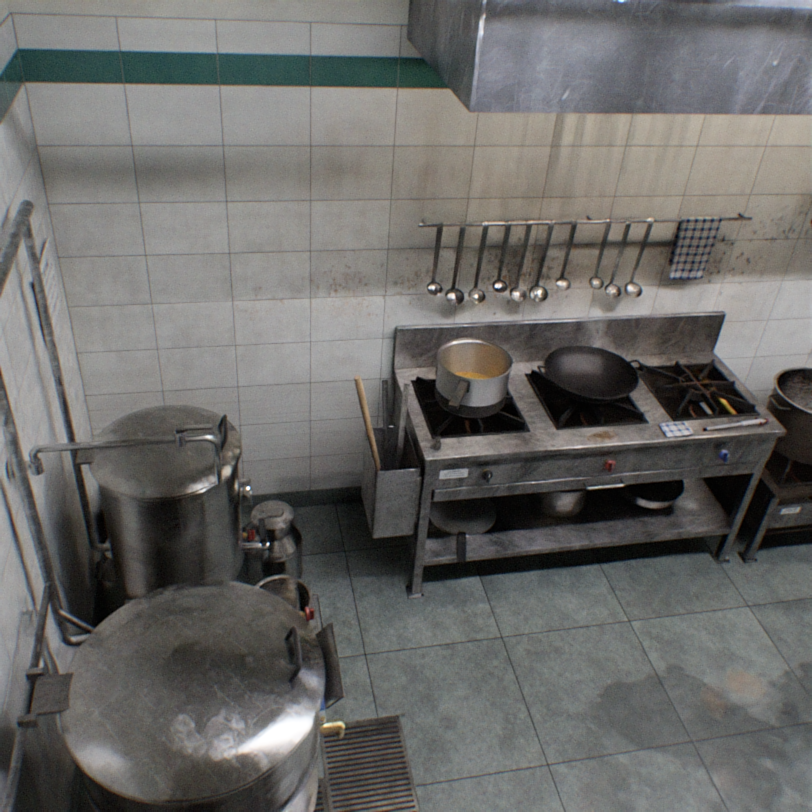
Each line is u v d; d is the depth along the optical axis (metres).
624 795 2.860
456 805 2.790
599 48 2.115
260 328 3.306
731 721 3.128
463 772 2.887
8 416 1.937
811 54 2.241
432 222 3.189
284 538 3.365
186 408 2.721
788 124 3.253
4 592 2.041
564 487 3.304
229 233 3.049
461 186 3.126
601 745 3.008
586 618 3.482
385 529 3.251
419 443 3.121
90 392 3.319
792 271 3.683
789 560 3.846
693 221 3.346
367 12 2.709
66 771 2.579
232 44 2.678
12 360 2.259
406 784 2.837
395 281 3.306
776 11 2.152
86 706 1.867
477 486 3.209
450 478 3.155
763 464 3.482
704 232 3.382
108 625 2.062
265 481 3.773
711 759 2.994
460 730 3.018
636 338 3.679
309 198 3.033
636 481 3.369
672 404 3.850
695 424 3.341
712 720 3.125
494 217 3.230
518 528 3.603
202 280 3.136
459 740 2.985
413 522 3.260
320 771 2.853
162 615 2.079
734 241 3.525
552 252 3.375
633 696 3.187
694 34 2.143
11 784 1.739
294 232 3.098
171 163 2.859
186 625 2.052
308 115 2.858
